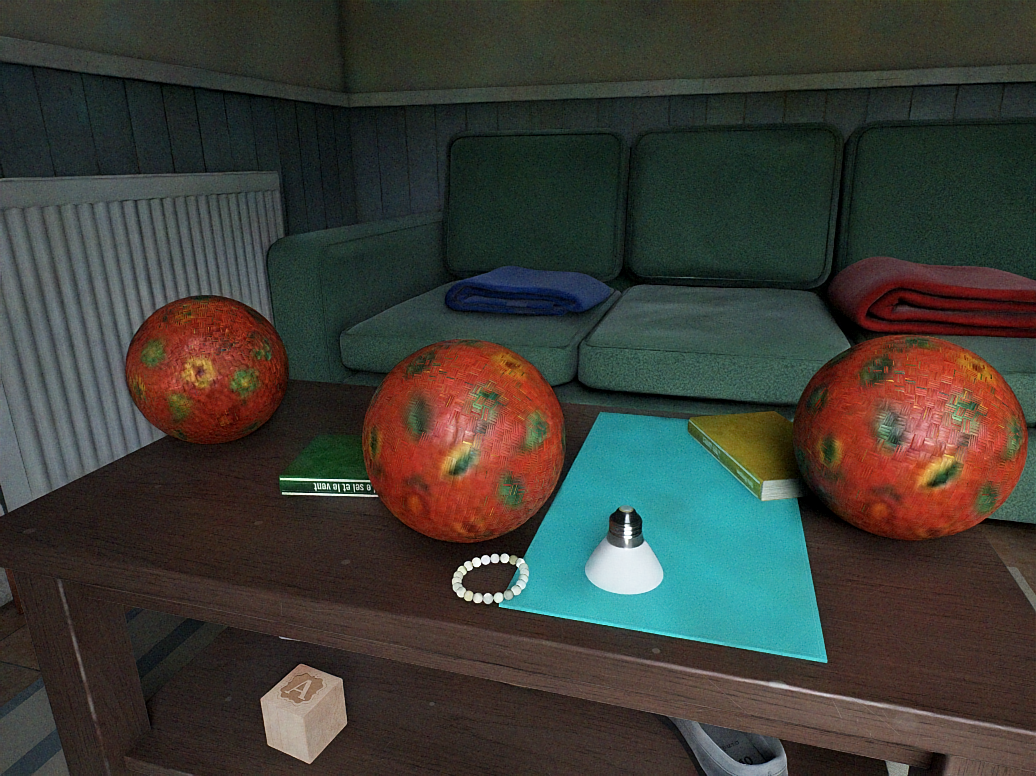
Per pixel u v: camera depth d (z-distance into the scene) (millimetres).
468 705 803
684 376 1259
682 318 1393
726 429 794
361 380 1509
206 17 1607
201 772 719
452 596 537
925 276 1266
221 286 1589
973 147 1544
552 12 1957
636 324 1377
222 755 739
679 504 670
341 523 647
